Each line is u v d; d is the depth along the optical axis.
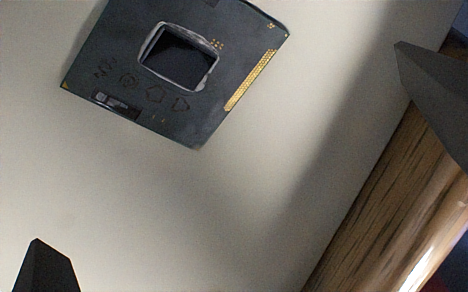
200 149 0.124
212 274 0.154
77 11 0.099
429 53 0.076
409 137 0.129
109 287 0.149
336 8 0.110
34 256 0.084
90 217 0.131
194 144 0.122
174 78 0.110
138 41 0.104
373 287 0.133
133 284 0.150
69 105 0.111
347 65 0.119
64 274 0.090
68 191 0.125
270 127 0.125
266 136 0.127
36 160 0.118
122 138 0.119
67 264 0.093
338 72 0.120
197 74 0.111
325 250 0.158
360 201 0.145
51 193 0.125
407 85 0.086
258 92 0.119
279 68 0.116
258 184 0.136
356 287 0.139
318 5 0.109
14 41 0.100
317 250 0.157
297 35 0.112
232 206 0.139
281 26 0.110
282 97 0.121
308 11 0.109
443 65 0.073
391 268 0.128
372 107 0.128
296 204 0.143
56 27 0.101
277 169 0.134
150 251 0.143
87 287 0.147
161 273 0.149
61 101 0.110
